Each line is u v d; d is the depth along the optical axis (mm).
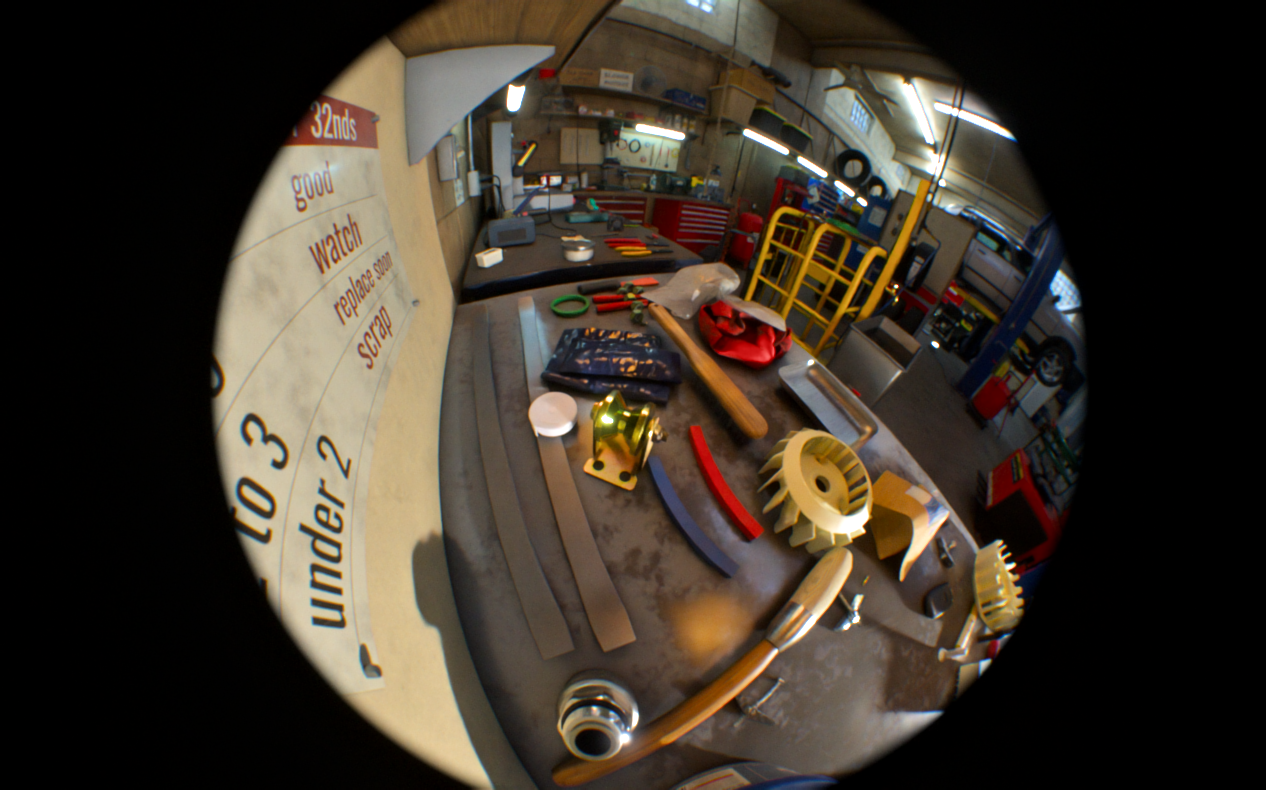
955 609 113
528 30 102
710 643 140
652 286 550
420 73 95
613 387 300
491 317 403
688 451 269
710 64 1588
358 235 103
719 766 59
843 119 2497
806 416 327
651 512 218
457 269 529
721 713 96
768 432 299
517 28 94
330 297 81
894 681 82
